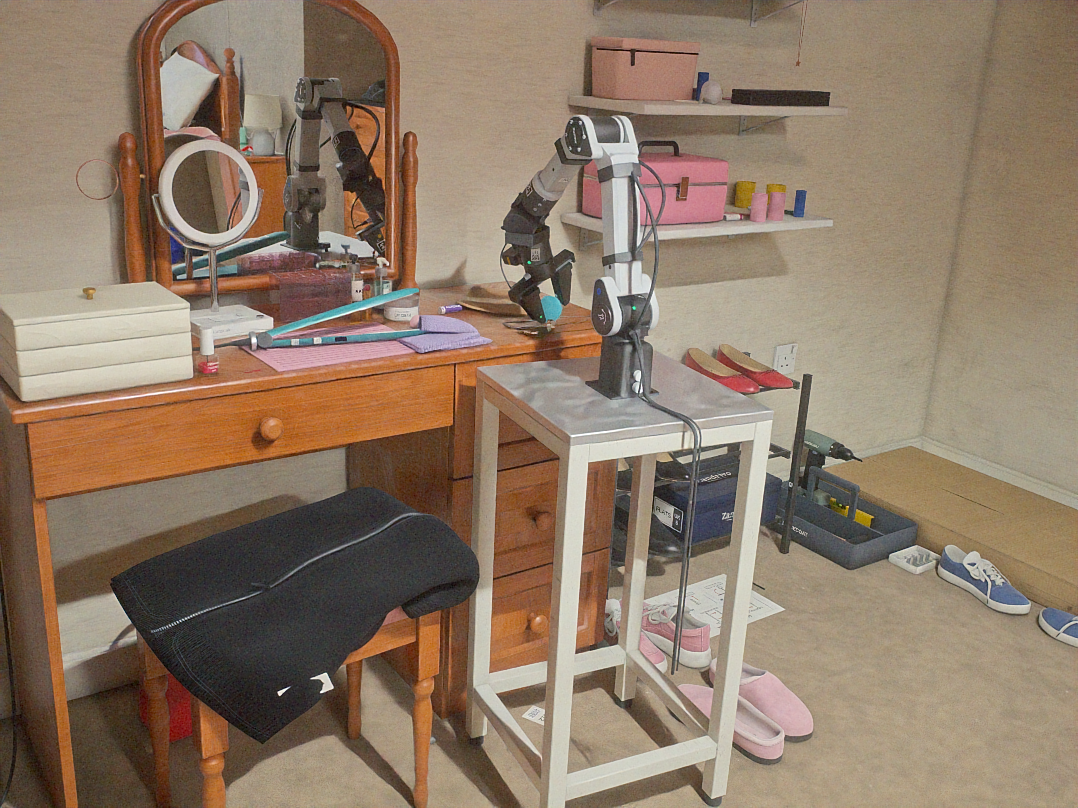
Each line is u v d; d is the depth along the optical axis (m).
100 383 1.526
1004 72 3.128
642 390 1.682
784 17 2.663
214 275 1.882
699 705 2.092
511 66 2.264
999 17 3.117
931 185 3.189
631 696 2.156
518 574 2.073
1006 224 3.191
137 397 1.538
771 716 2.097
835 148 2.905
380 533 1.720
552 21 2.289
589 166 2.381
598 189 2.362
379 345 1.824
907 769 2.020
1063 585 2.606
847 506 3.077
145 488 2.074
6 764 1.907
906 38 2.940
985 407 3.335
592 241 2.523
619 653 2.109
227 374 1.644
